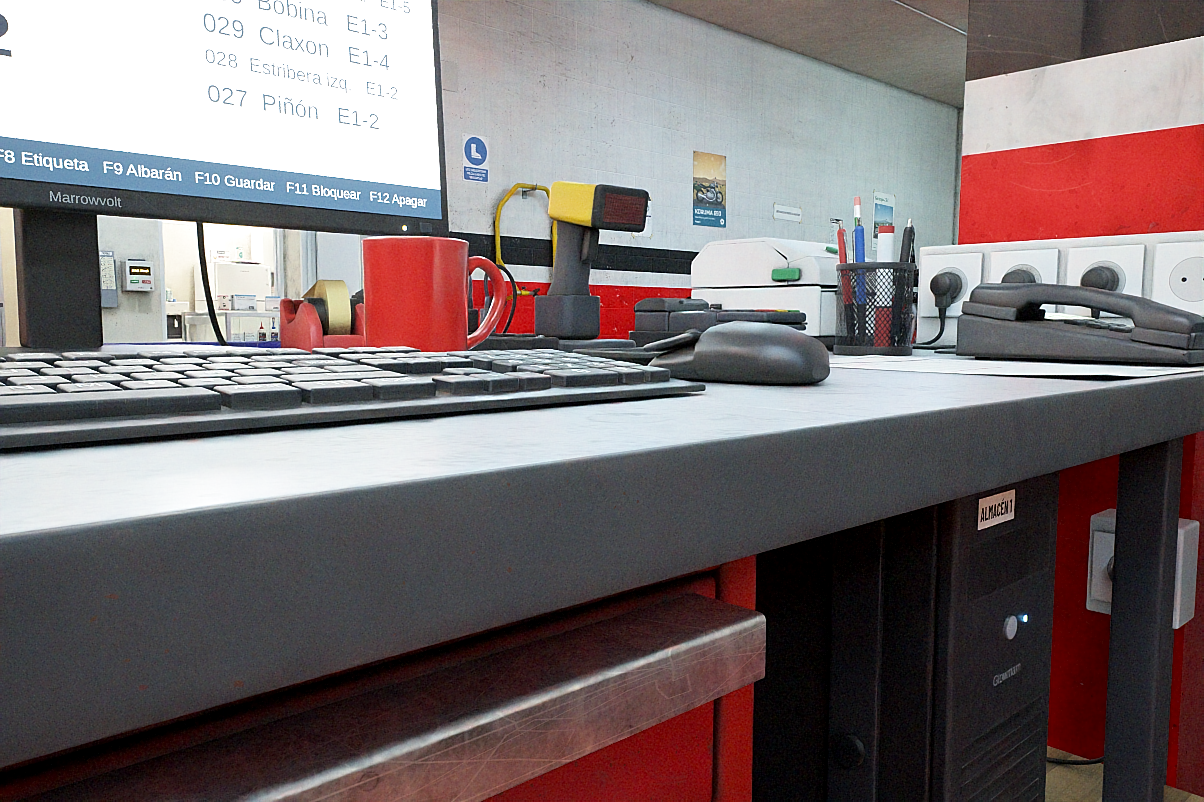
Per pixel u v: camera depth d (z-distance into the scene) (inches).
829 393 18.68
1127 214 49.70
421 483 8.41
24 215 27.10
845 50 323.27
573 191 36.20
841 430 13.20
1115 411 20.97
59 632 6.46
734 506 11.61
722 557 11.51
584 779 12.56
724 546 11.53
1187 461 48.32
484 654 11.23
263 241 383.73
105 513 6.96
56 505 7.25
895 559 26.19
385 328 26.42
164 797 7.93
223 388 12.42
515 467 9.19
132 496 7.62
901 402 16.72
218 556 7.18
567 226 37.21
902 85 371.13
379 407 13.02
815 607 28.24
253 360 15.45
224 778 8.26
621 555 10.27
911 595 25.90
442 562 8.62
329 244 294.39
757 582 29.80
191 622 7.07
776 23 294.12
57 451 10.13
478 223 237.73
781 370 20.34
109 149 26.17
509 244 245.02
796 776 29.12
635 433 11.97
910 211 388.15
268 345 53.35
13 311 335.14
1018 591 27.80
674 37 282.99
